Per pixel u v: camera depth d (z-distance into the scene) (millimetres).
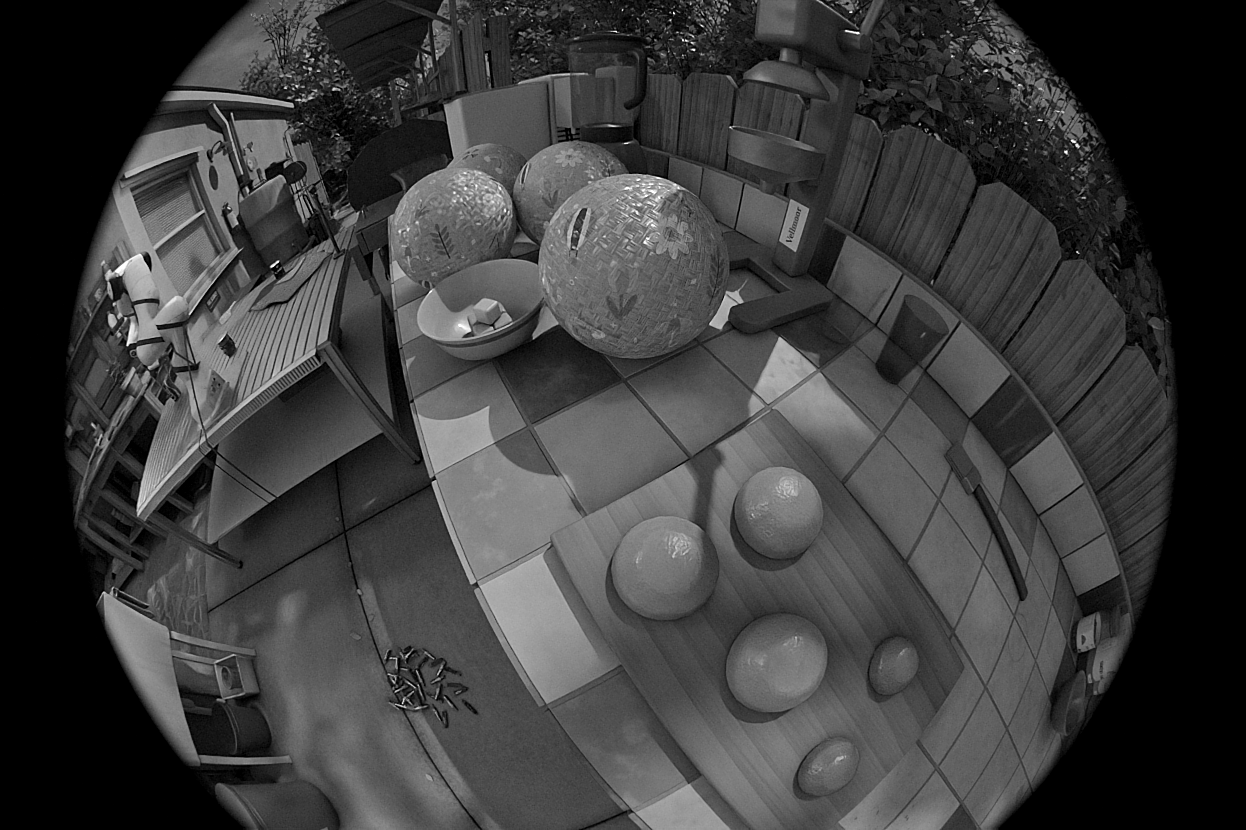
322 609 850
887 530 240
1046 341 177
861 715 136
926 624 168
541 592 222
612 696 178
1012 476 256
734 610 198
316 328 728
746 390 334
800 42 143
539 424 308
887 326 397
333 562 976
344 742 536
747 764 129
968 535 223
